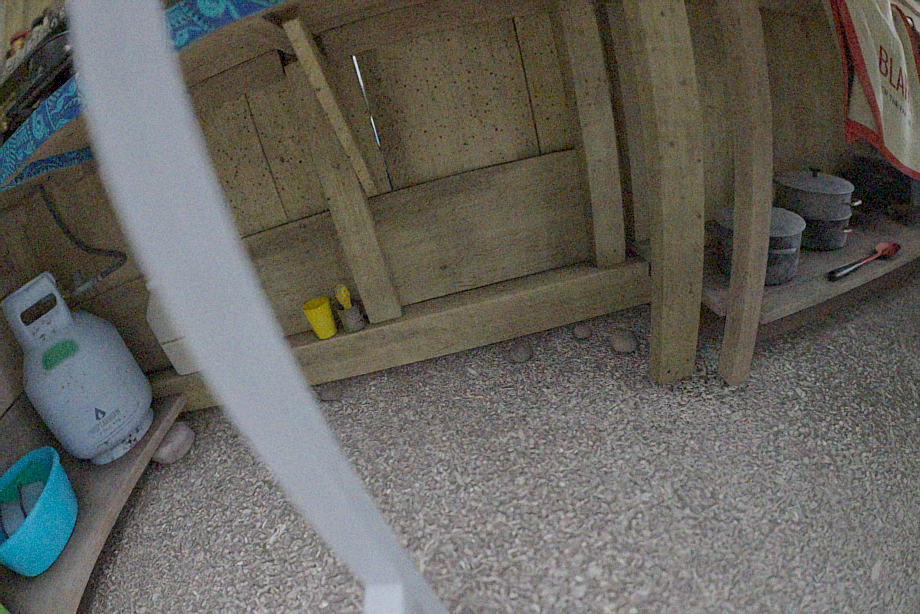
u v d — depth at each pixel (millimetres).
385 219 922
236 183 869
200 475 790
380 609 290
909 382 456
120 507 648
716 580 381
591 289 953
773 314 585
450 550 541
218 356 193
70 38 493
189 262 168
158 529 653
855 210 810
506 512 581
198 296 176
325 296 999
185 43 398
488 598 461
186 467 825
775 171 936
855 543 308
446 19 703
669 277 619
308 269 962
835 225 650
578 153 871
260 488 731
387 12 688
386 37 712
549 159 883
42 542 443
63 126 418
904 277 701
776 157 916
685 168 535
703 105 850
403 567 327
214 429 945
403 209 914
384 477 703
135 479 725
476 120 853
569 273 972
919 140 336
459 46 774
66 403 645
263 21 458
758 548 391
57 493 539
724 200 973
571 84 775
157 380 1007
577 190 921
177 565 569
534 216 944
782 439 521
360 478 711
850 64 370
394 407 879
